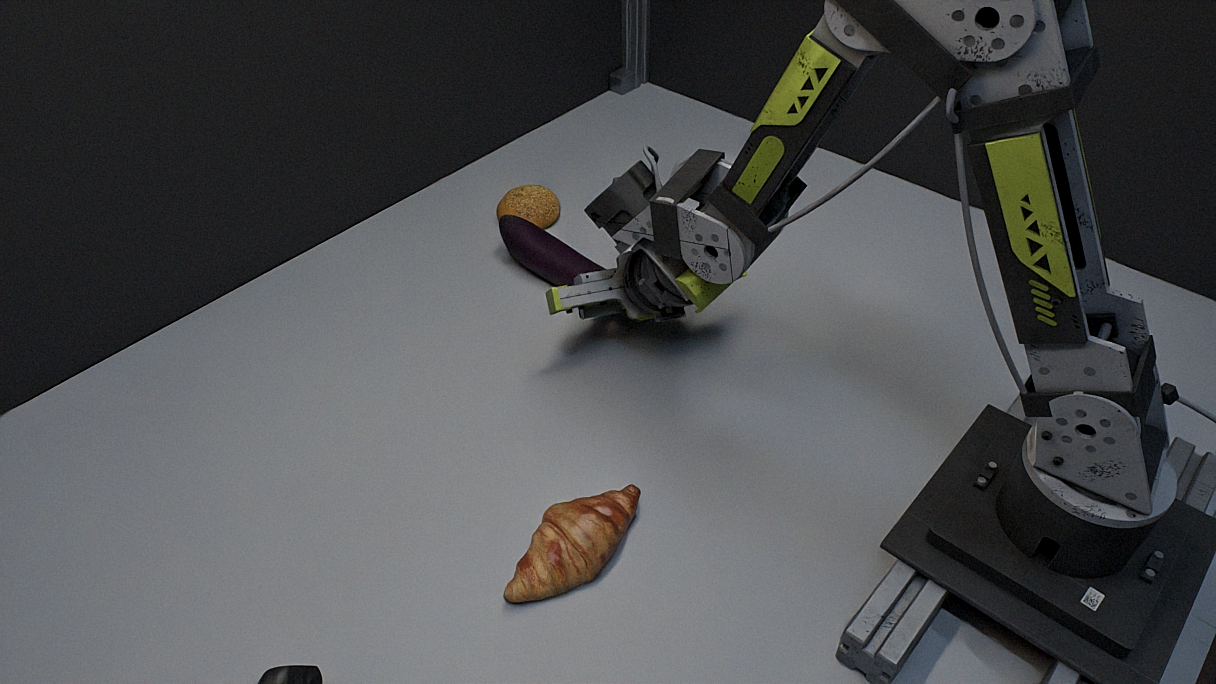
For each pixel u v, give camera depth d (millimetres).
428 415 780
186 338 867
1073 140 477
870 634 569
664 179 1069
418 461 740
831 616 623
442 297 906
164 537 687
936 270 921
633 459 737
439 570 659
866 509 692
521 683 591
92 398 806
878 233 973
